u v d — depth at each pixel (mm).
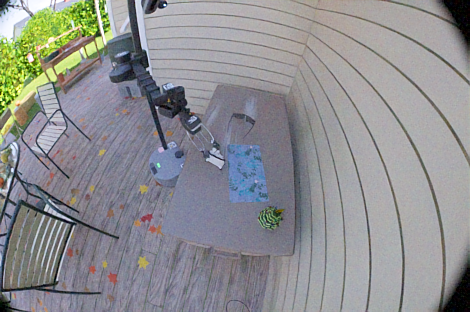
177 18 999
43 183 1091
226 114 1011
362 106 421
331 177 583
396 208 228
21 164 1134
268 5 824
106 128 1663
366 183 369
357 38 393
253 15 918
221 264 984
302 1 723
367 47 347
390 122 288
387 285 154
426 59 115
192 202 661
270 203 683
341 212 461
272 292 759
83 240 900
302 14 811
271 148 872
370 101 376
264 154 843
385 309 113
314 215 645
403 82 219
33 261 248
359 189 397
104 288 713
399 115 250
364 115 411
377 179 324
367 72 376
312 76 892
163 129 1700
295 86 1244
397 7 130
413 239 145
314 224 621
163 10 932
